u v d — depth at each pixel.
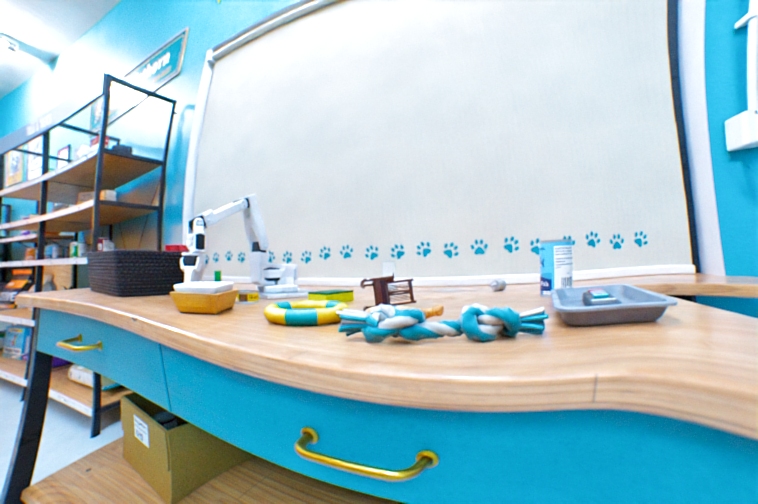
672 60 0.800
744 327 0.250
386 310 0.354
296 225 1.333
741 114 0.656
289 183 1.362
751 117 0.646
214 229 1.557
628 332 0.257
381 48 1.224
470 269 1.050
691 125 0.756
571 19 0.906
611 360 0.196
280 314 0.438
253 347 0.317
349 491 0.706
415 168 1.141
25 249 3.221
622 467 0.191
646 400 0.165
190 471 0.666
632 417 0.190
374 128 1.214
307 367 0.276
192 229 0.688
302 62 1.391
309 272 1.298
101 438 1.208
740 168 0.680
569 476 0.205
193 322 0.428
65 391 1.419
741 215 0.675
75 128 1.836
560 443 0.210
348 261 1.229
